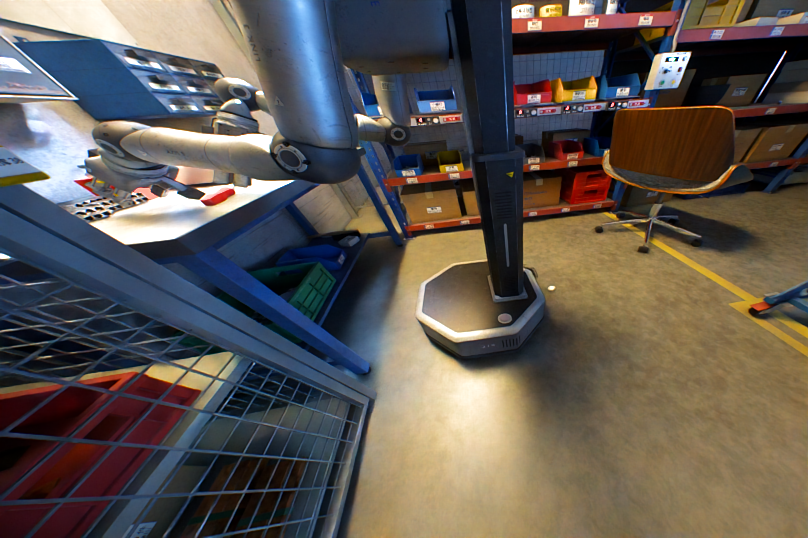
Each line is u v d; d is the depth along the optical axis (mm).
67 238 266
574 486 601
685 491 581
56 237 258
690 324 996
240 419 402
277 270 1034
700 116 909
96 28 782
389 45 333
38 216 251
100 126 329
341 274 1198
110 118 738
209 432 675
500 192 562
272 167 308
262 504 522
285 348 511
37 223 250
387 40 326
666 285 1207
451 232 1897
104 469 288
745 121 2198
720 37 1247
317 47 232
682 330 973
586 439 683
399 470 651
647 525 539
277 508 515
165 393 322
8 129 584
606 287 1225
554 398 783
